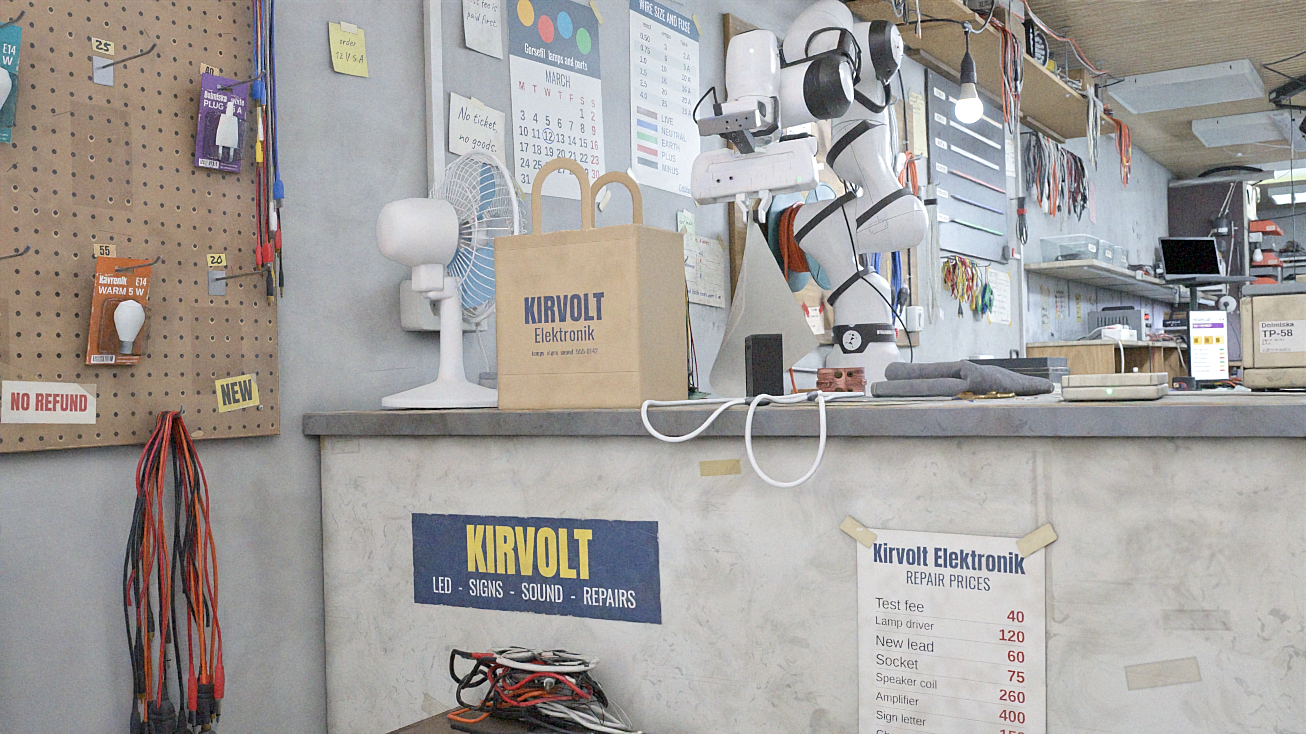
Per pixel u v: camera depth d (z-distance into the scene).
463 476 1.701
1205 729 1.195
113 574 1.559
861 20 3.746
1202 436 1.194
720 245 2.941
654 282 1.595
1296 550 1.152
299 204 1.836
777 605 1.443
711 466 1.489
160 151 1.610
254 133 1.742
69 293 1.496
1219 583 1.187
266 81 1.722
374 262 1.965
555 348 1.615
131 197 1.572
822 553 1.411
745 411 1.427
